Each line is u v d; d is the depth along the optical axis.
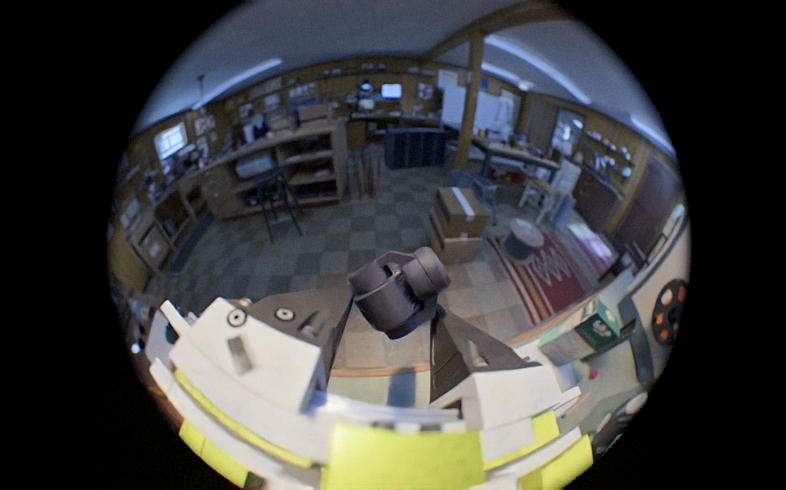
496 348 0.063
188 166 1.452
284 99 2.739
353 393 0.229
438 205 1.326
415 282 0.079
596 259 1.466
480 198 1.697
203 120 1.560
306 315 0.057
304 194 1.820
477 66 1.109
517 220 1.459
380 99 3.006
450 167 2.895
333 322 0.059
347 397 0.223
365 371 0.260
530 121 2.678
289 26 0.540
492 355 0.057
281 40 0.774
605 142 1.321
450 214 1.088
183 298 0.873
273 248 1.455
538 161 1.670
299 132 1.212
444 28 0.953
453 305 1.158
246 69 1.117
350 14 0.635
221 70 0.659
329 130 1.267
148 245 0.659
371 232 1.637
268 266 1.307
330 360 0.062
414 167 2.759
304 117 1.200
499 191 2.404
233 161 1.372
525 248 1.320
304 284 1.221
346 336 0.985
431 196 2.124
